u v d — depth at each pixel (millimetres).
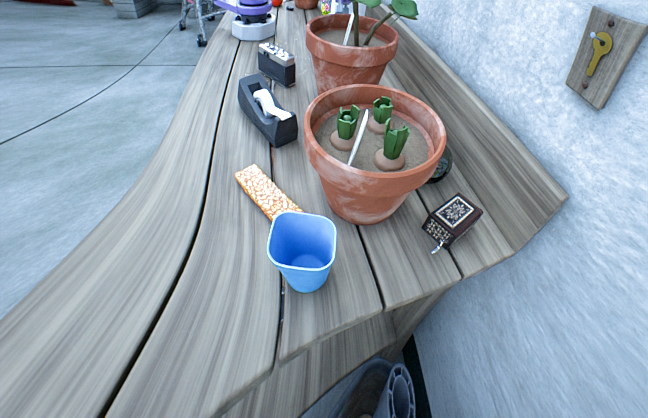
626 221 209
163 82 1707
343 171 245
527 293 302
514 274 323
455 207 334
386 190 251
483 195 385
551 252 274
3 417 182
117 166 1060
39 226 874
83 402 182
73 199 939
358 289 242
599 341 238
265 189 336
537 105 334
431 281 261
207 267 232
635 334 215
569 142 274
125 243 242
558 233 268
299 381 496
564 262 258
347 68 484
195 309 209
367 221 320
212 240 255
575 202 252
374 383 418
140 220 260
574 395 266
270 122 434
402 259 288
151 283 220
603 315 231
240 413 472
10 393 187
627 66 210
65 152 1102
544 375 292
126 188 981
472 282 409
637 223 203
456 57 524
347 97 377
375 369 397
